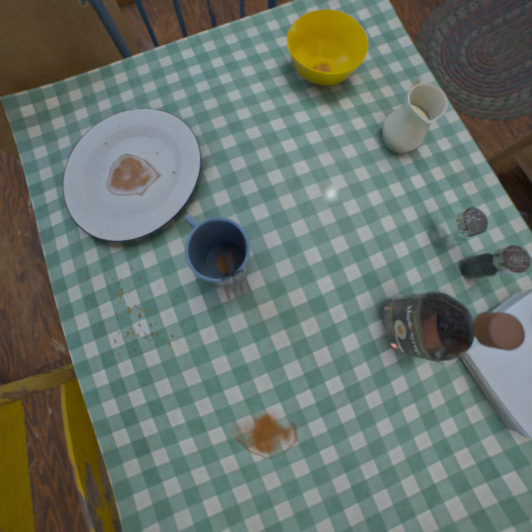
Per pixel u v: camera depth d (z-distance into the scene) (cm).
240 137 44.7
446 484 35.8
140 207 42.2
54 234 41.8
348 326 39.6
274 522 34.8
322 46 46.5
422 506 35.3
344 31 43.8
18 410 33.2
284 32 49.1
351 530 34.7
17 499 30.9
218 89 46.5
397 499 35.4
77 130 45.2
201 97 46.2
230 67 47.5
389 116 41.2
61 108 46.0
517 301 37.7
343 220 42.3
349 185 43.3
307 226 42.1
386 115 45.9
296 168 43.7
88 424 43.1
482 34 139.4
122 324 39.5
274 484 35.7
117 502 35.2
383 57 48.2
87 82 47.0
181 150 42.5
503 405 35.4
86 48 52.0
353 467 36.1
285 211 42.5
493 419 37.2
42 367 110.0
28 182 43.4
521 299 37.7
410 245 41.7
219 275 40.4
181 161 42.3
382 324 39.7
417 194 43.2
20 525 30.6
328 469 36.1
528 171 103.0
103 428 36.8
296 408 37.6
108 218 40.8
